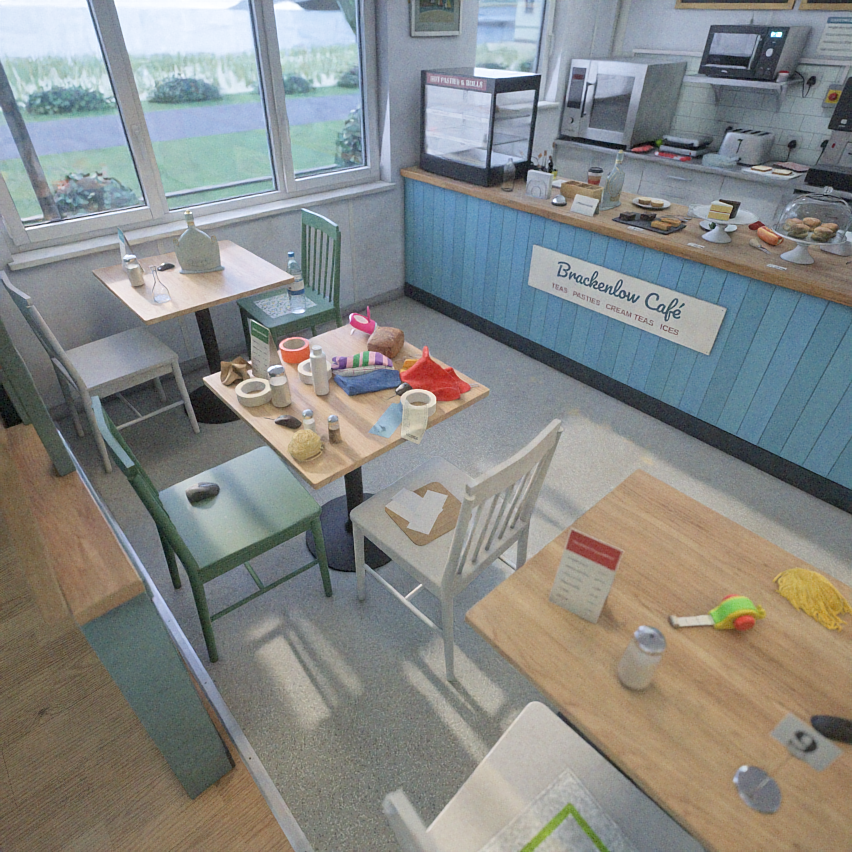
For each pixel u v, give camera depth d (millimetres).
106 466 2535
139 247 2768
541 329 3305
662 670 1052
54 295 2613
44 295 2585
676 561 1262
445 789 1534
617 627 1124
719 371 2588
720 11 3862
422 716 1692
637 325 2799
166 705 1249
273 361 1868
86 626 999
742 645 1095
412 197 3687
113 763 1577
